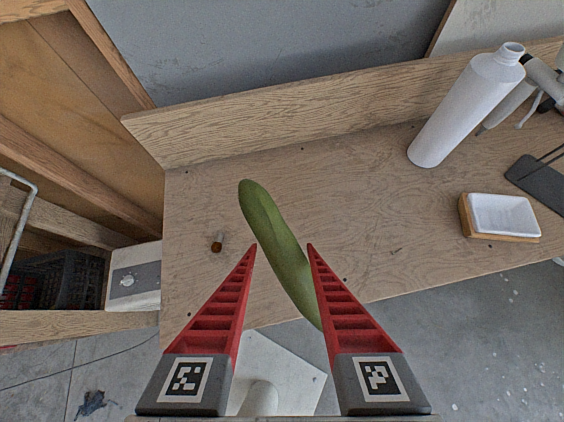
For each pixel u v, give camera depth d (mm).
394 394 84
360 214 467
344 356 99
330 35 465
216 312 132
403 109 528
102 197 848
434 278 402
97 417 1033
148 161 816
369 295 396
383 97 482
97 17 362
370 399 82
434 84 477
